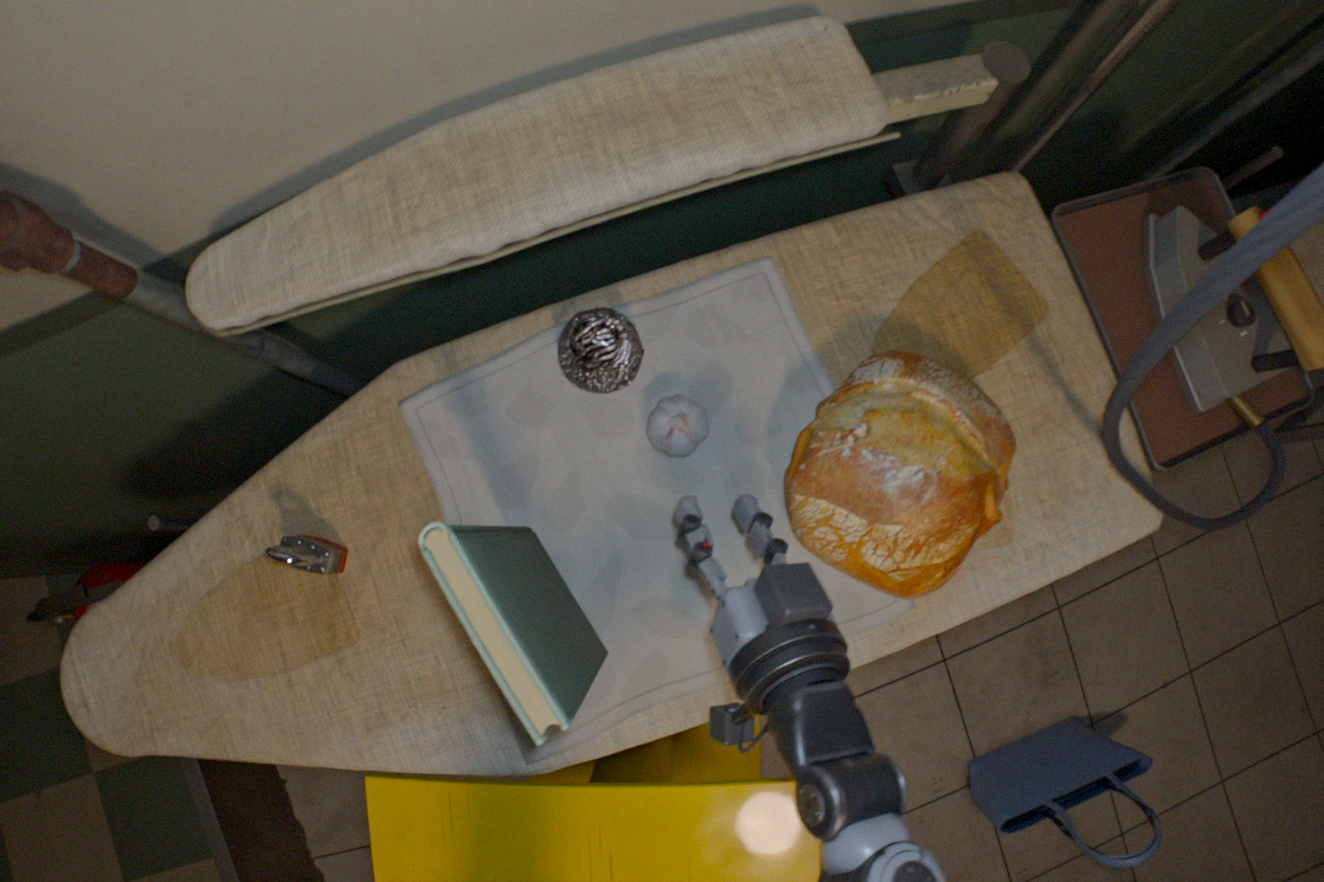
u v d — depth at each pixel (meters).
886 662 1.423
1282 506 1.468
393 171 0.396
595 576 0.536
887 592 0.499
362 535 0.539
